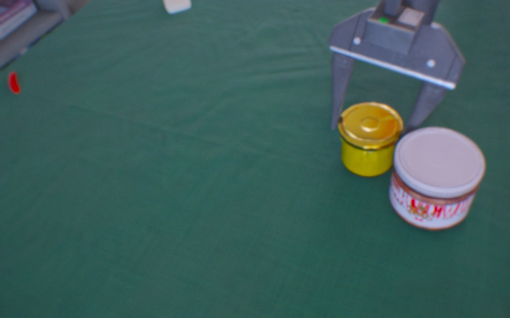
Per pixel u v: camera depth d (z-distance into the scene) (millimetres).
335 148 550
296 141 568
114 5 930
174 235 490
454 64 408
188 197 526
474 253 425
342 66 466
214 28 799
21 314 444
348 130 482
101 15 905
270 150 563
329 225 472
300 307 412
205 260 462
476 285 402
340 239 458
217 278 445
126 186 552
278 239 468
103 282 459
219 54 736
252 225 486
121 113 659
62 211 537
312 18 778
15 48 1025
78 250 492
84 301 446
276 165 543
